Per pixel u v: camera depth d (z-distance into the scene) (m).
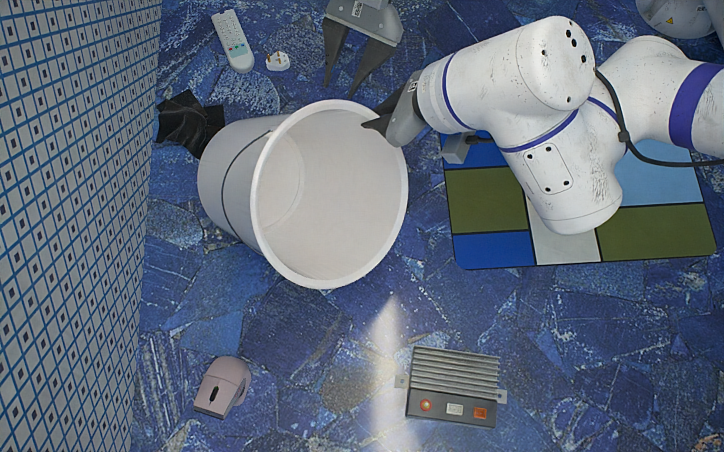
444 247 1.204
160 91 1.346
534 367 1.117
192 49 1.386
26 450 0.745
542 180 0.708
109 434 0.994
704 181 1.245
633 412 1.086
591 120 0.705
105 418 0.982
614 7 1.407
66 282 0.875
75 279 0.904
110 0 1.110
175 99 1.337
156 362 1.132
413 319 1.153
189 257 1.205
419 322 1.151
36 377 0.778
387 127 0.839
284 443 1.077
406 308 1.161
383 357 1.128
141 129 1.238
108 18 1.095
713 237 1.198
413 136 0.826
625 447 1.065
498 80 0.652
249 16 1.416
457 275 1.182
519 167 0.716
